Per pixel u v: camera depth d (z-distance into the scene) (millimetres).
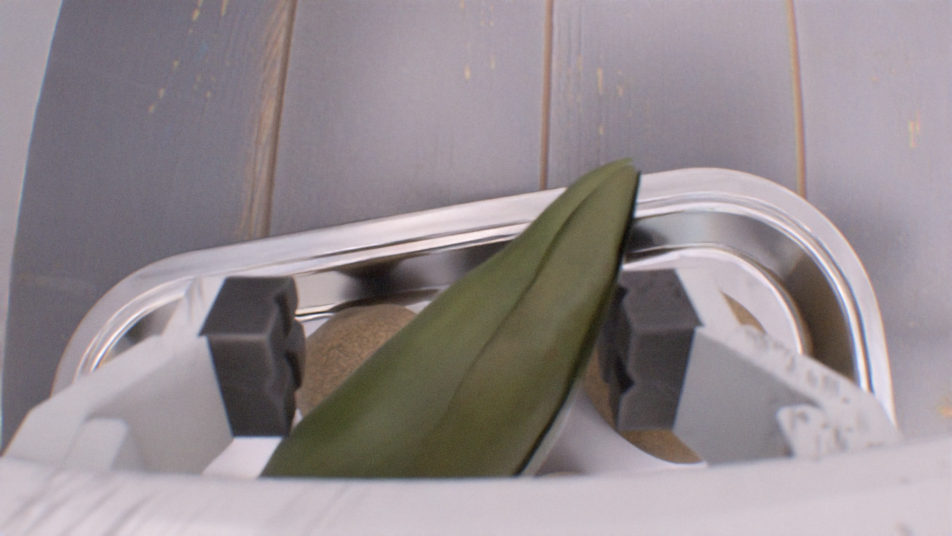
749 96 215
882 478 50
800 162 212
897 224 210
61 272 204
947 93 217
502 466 87
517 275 88
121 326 188
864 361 189
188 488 52
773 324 204
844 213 210
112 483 51
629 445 199
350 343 157
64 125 211
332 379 155
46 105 212
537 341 86
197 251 189
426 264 195
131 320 188
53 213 207
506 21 217
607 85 214
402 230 190
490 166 210
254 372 87
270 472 94
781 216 194
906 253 208
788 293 204
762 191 193
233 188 209
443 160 210
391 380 89
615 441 199
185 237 206
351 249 189
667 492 52
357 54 215
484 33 216
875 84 216
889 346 204
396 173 210
